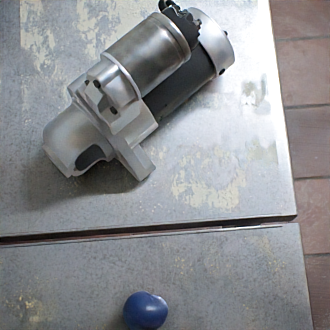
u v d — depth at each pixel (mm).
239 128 839
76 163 812
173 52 700
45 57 869
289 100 1768
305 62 1799
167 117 844
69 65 865
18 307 779
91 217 808
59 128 749
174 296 781
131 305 735
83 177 823
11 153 832
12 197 816
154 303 736
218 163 826
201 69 784
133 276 788
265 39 873
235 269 789
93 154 817
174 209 810
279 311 775
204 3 889
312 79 1785
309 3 1849
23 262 794
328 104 1766
